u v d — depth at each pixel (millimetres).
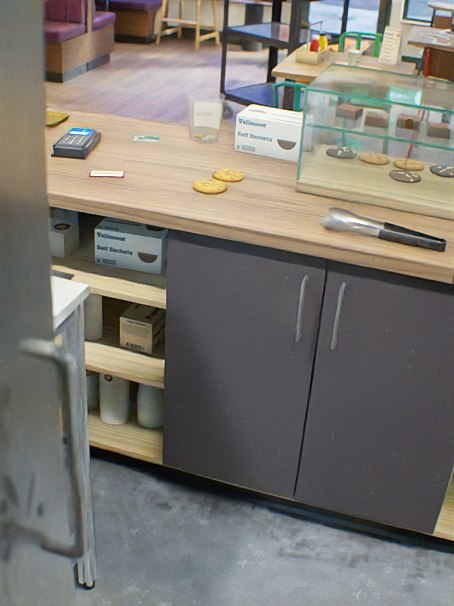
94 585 2028
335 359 1951
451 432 1939
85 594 2004
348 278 1837
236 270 1926
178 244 1945
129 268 2228
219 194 2014
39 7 706
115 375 2251
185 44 8093
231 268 1928
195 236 1919
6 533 865
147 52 7663
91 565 1975
